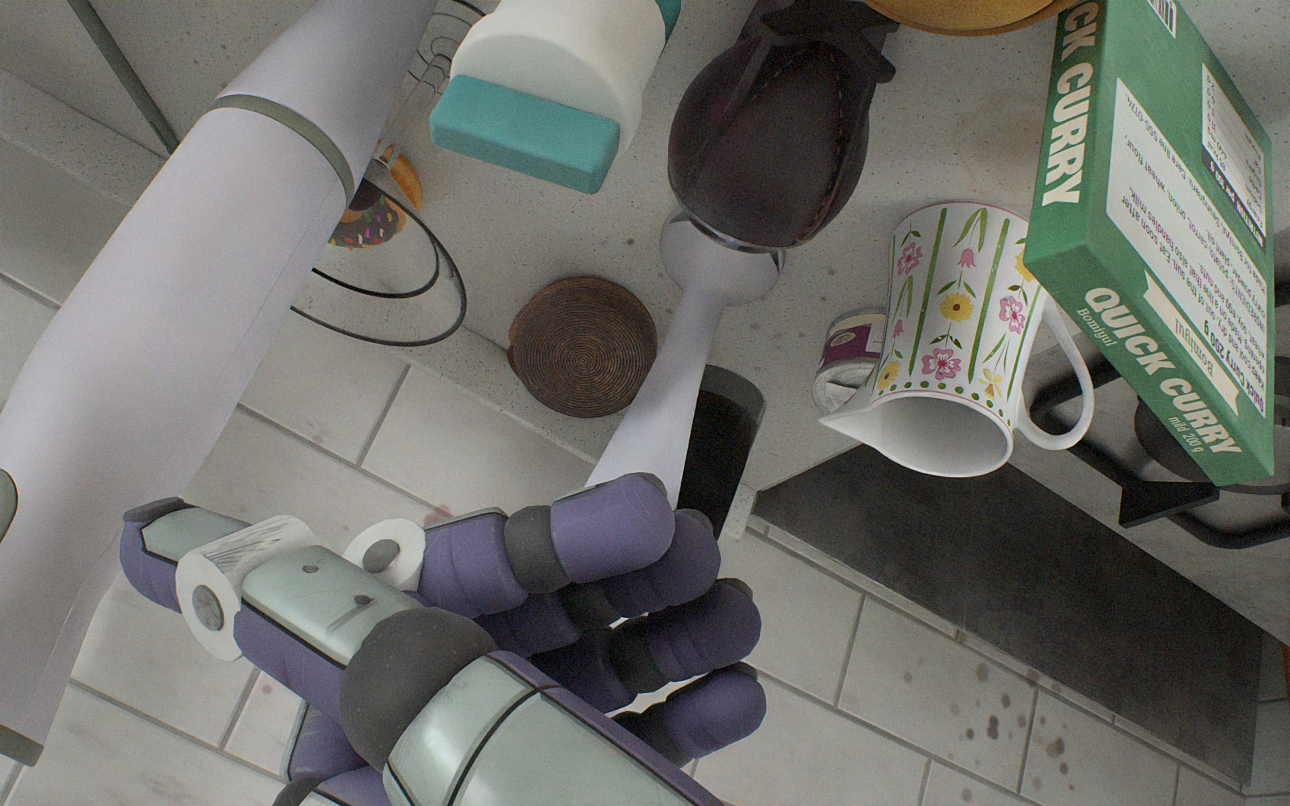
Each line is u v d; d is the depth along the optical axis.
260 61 0.317
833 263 0.588
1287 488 0.666
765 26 0.397
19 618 0.236
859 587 0.862
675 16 0.320
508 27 0.279
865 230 0.557
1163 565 1.031
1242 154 0.391
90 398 0.255
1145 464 0.703
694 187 0.453
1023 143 0.473
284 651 0.140
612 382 0.676
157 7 0.584
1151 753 0.950
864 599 0.860
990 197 0.507
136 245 0.276
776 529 0.843
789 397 0.716
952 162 0.497
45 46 0.649
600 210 0.616
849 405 0.507
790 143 0.425
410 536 0.172
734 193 0.442
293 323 0.727
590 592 0.178
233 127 0.297
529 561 0.166
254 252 0.288
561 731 0.124
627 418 0.535
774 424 0.751
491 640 0.140
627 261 0.649
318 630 0.137
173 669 0.623
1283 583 0.767
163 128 0.669
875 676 0.841
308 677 0.138
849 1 0.428
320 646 0.137
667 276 0.648
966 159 0.493
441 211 0.667
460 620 0.139
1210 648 1.026
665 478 0.514
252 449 0.688
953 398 0.464
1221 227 0.356
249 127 0.298
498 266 0.699
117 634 0.615
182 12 0.582
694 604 0.184
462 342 0.772
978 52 0.440
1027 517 0.965
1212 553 0.766
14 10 0.626
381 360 0.747
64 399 0.253
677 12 0.321
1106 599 0.979
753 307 0.646
